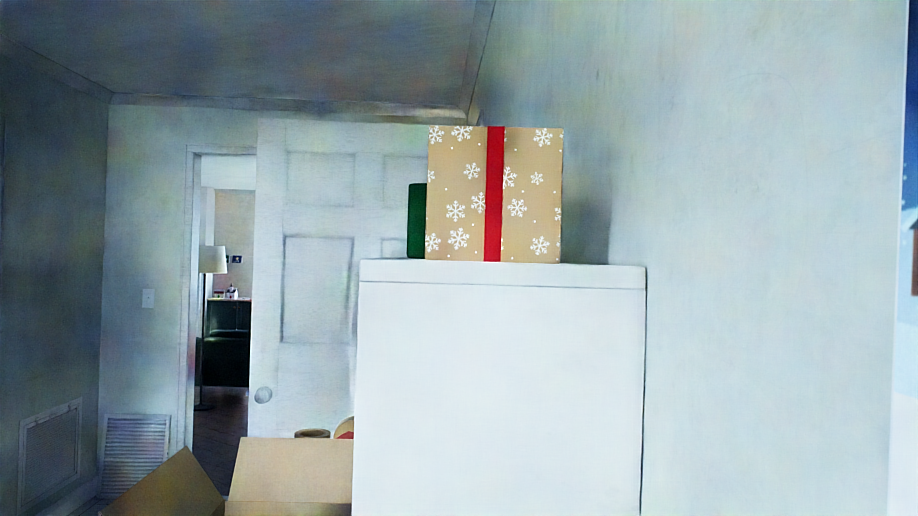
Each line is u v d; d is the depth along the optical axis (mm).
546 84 1129
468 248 598
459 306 558
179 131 3974
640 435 563
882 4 277
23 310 3195
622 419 563
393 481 555
